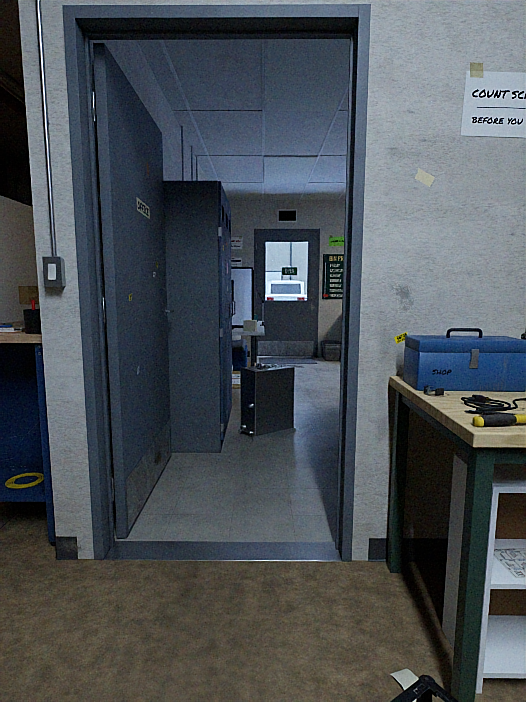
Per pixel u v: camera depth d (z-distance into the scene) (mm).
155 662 1352
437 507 1827
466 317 1713
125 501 1992
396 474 1718
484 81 1588
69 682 1283
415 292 1700
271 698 1233
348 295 1724
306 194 6802
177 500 2391
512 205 1651
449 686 1272
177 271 2912
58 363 1751
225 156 4872
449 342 1444
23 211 2930
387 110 1606
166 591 1670
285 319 7422
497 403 1294
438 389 1400
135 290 2141
